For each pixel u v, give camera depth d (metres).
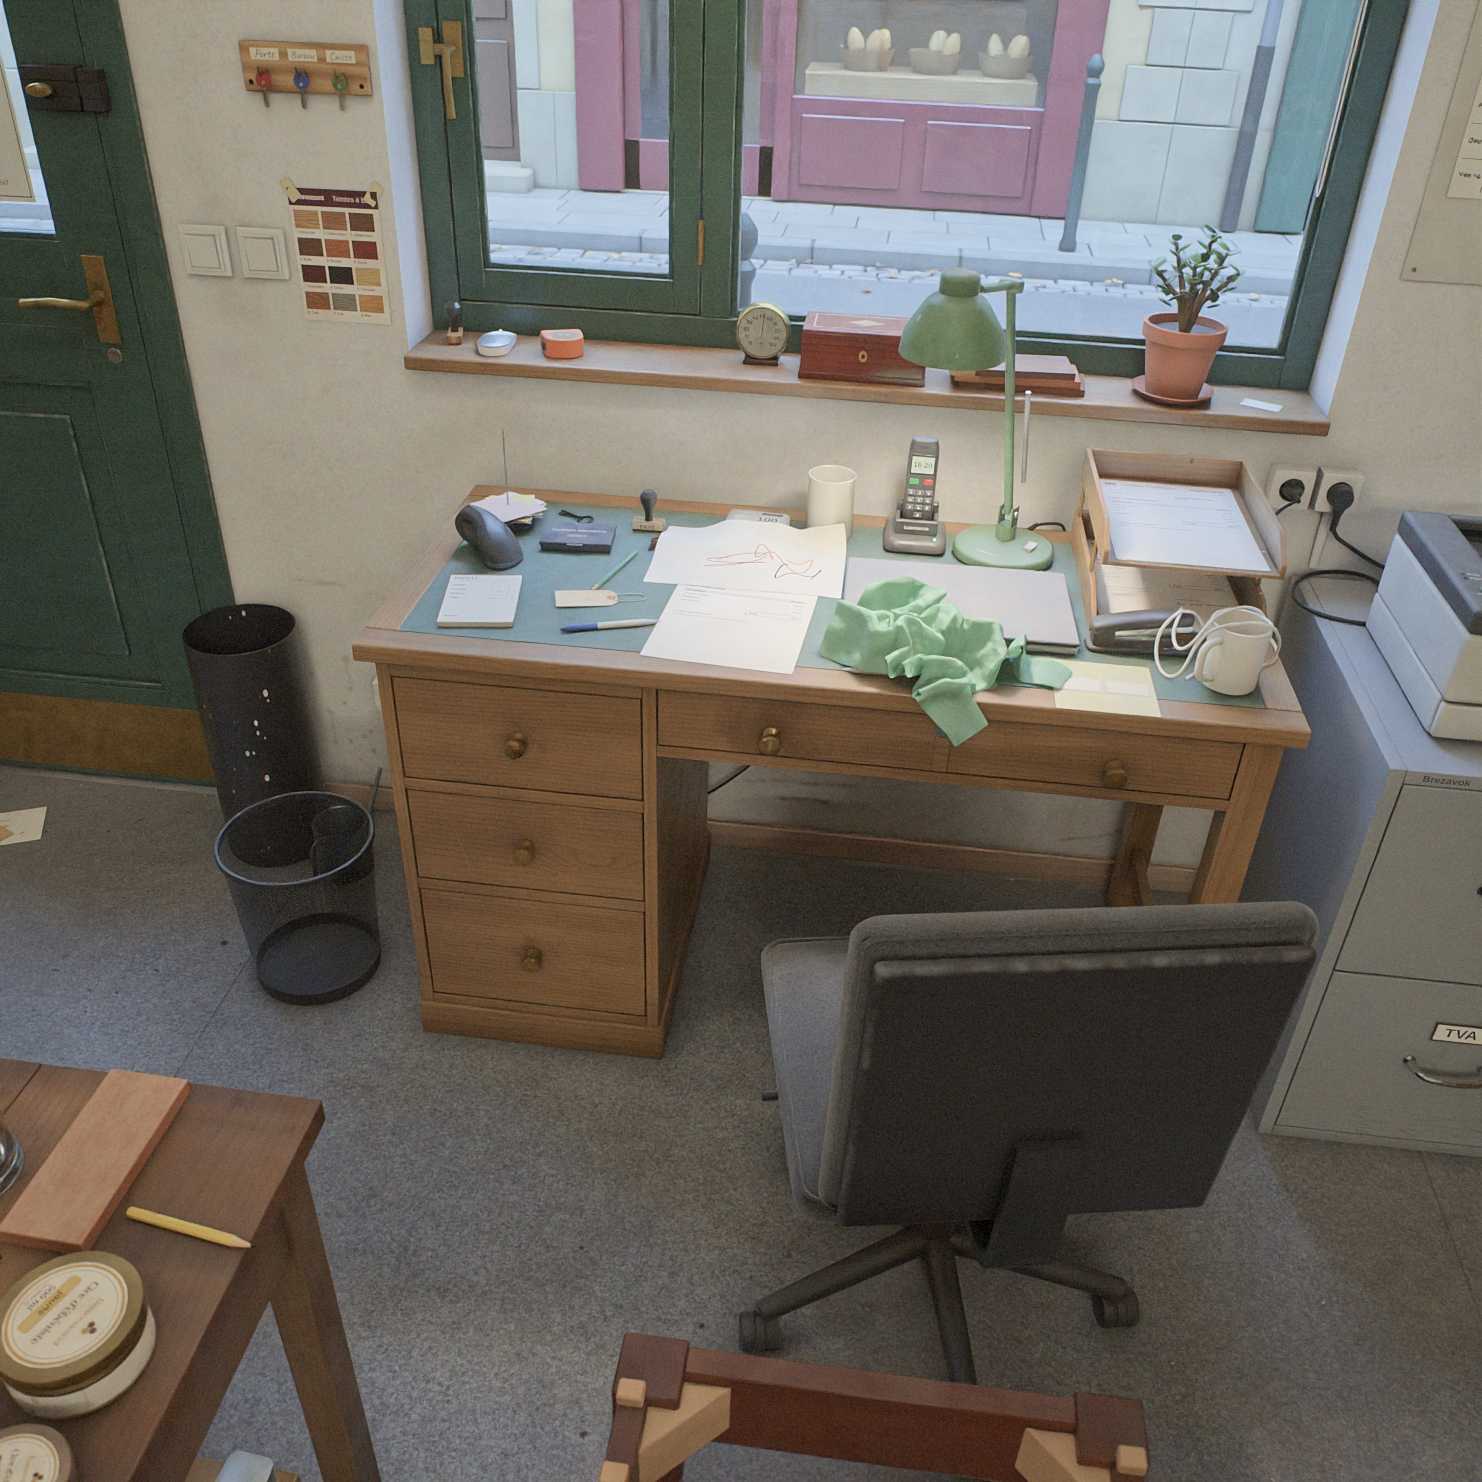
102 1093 1.084
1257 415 2.054
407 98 2.084
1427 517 1.900
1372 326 1.986
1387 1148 2.076
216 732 2.410
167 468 2.381
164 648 2.600
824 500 2.076
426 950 2.127
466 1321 1.781
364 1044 2.197
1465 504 2.116
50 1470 0.810
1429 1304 1.843
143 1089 1.089
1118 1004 1.170
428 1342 1.753
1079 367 2.200
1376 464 2.100
